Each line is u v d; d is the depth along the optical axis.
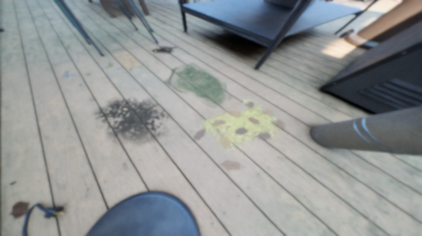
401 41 0.491
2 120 0.474
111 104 0.543
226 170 0.395
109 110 0.521
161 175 0.380
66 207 0.324
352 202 0.355
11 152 0.404
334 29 1.240
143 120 0.497
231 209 0.335
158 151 0.424
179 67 0.734
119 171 0.381
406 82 0.411
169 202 0.323
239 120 0.515
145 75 0.676
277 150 0.445
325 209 0.343
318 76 0.732
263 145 0.452
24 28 0.984
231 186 0.369
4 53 0.755
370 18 1.533
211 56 0.826
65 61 0.728
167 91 0.606
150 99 0.570
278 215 0.331
